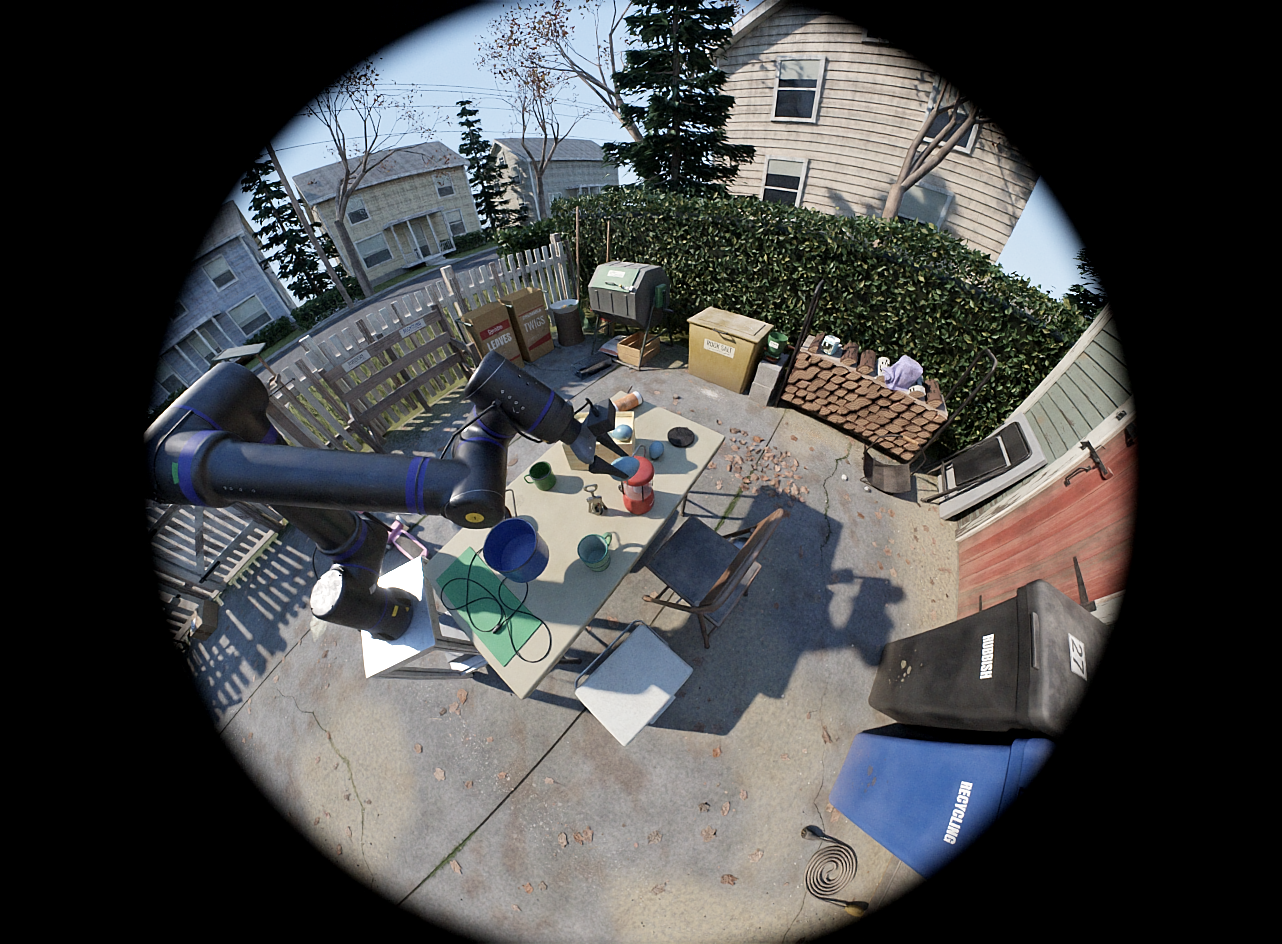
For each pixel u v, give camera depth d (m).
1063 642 0.310
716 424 2.238
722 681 1.145
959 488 1.406
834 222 1.426
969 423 1.610
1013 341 1.101
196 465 0.163
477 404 0.435
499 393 0.419
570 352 3.098
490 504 0.395
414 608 0.764
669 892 0.558
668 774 0.897
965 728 0.507
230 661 0.888
